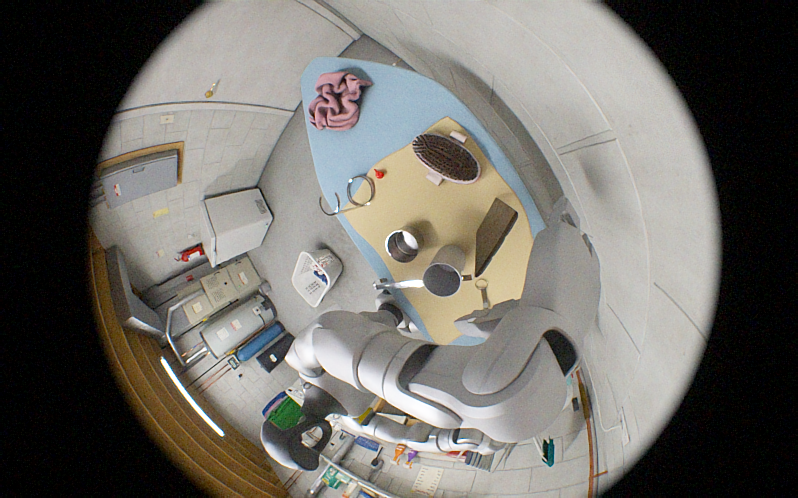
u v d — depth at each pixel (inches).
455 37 8.59
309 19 19.77
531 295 3.82
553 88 5.44
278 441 6.32
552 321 2.75
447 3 4.64
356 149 13.90
